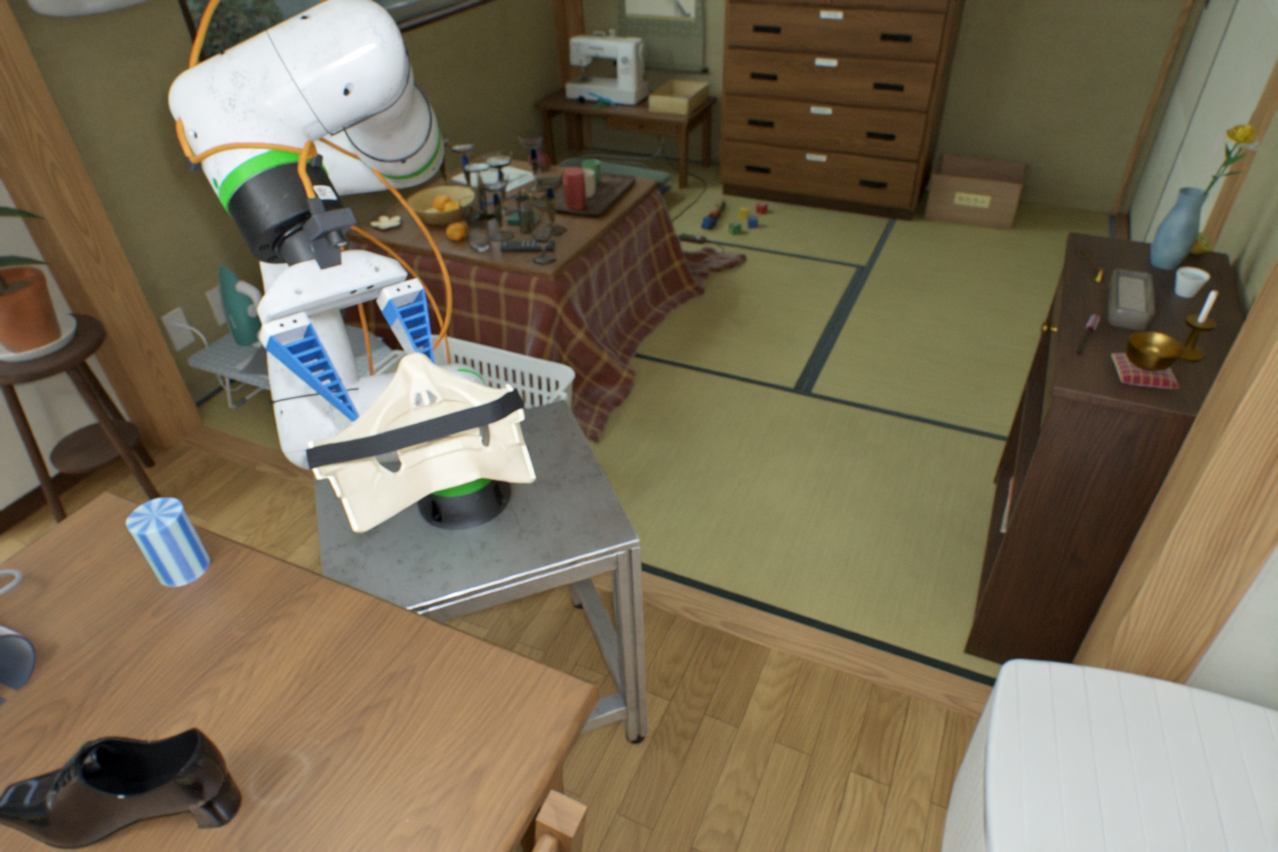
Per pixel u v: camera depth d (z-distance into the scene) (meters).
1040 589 1.563
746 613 1.855
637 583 1.316
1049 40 3.237
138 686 0.935
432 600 1.174
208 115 0.741
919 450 2.295
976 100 3.474
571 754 1.597
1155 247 1.593
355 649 0.966
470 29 3.412
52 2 1.888
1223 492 1.093
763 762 1.570
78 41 2.042
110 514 1.170
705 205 3.731
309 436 1.148
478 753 0.854
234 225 2.588
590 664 1.763
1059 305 1.623
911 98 3.193
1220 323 1.436
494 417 0.655
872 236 3.409
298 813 0.809
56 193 1.967
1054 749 1.165
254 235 0.746
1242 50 2.078
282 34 0.752
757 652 1.772
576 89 3.926
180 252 2.439
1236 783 1.117
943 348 2.708
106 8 2.002
